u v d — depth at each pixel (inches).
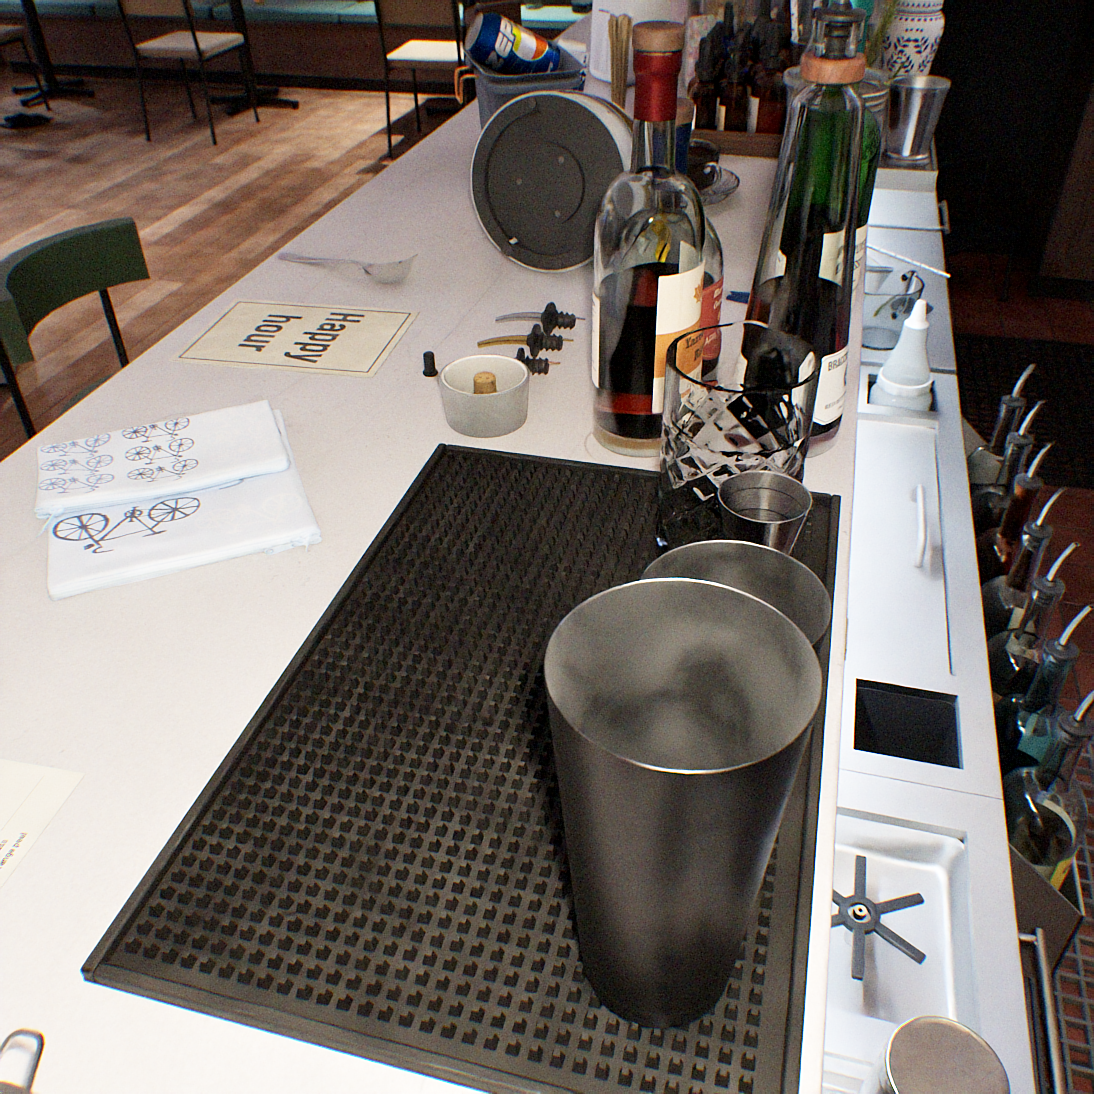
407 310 40.01
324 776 21.04
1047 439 110.86
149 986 17.11
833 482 29.77
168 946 17.99
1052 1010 32.74
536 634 24.24
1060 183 131.95
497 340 36.65
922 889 34.95
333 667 23.52
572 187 39.82
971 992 30.53
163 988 17.07
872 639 42.87
